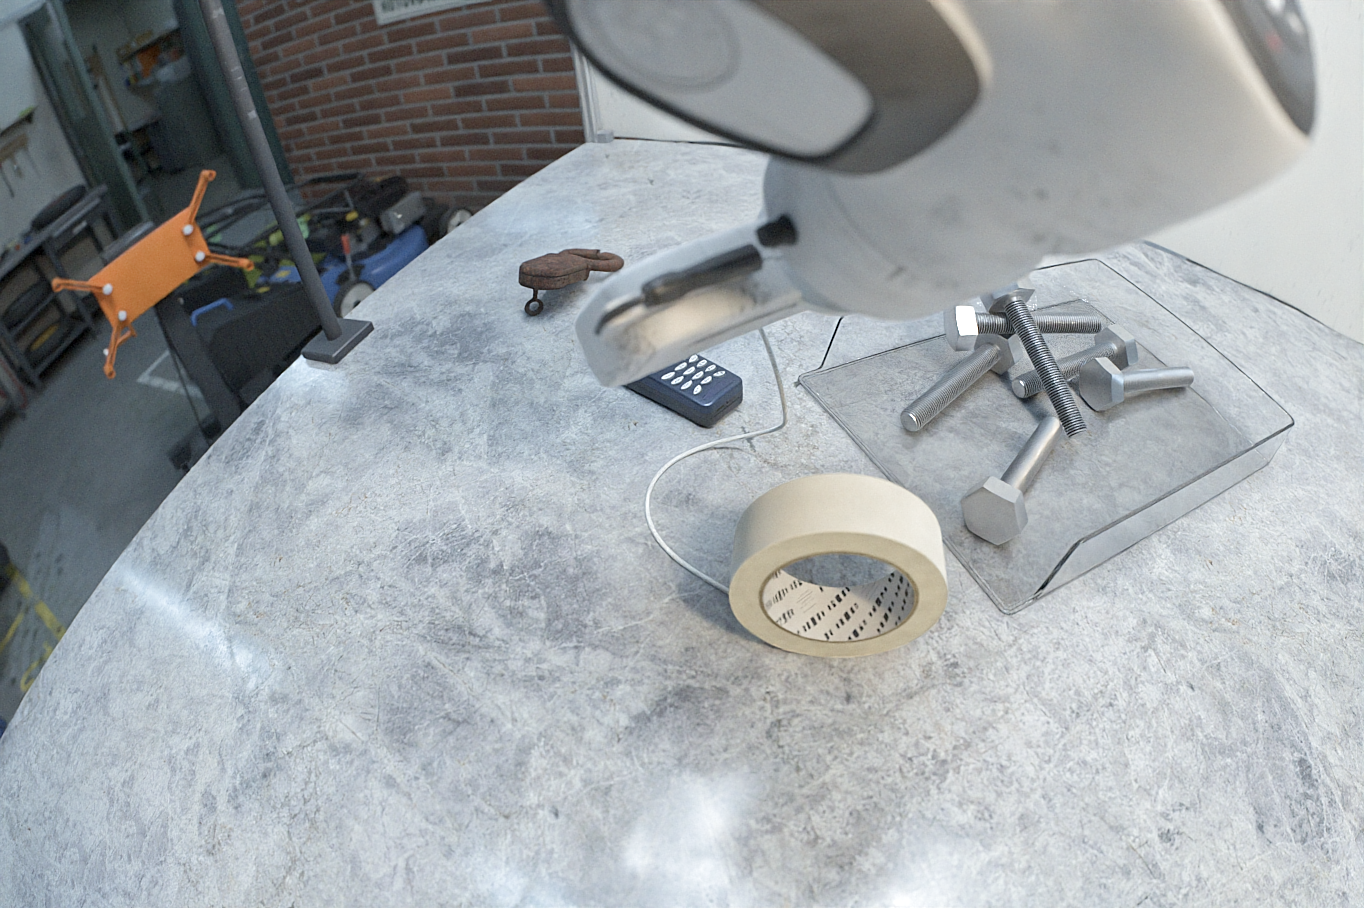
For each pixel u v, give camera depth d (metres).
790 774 0.380
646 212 0.733
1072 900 0.332
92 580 1.731
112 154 2.285
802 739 0.390
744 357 0.567
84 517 1.909
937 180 0.147
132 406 2.264
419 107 2.171
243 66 2.749
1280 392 0.551
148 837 0.361
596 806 0.374
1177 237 0.682
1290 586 0.428
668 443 0.515
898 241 0.180
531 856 0.360
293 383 0.606
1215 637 0.409
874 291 0.213
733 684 0.410
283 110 2.316
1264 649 0.402
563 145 2.172
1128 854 0.341
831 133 0.130
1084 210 0.130
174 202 4.112
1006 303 0.488
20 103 1.770
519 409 0.547
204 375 1.502
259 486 0.527
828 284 0.222
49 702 0.419
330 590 0.460
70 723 0.408
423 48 1.917
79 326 2.648
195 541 0.500
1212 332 0.601
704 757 0.387
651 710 0.403
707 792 0.376
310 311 2.099
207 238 1.842
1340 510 0.468
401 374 0.590
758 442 0.511
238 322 1.832
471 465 0.516
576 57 0.770
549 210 0.758
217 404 1.584
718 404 0.508
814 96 0.118
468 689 0.414
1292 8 0.073
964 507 0.445
